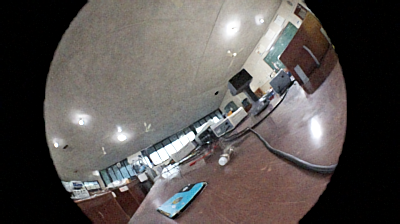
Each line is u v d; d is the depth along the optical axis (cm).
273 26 228.6
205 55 283.3
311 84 9.7
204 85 467.7
